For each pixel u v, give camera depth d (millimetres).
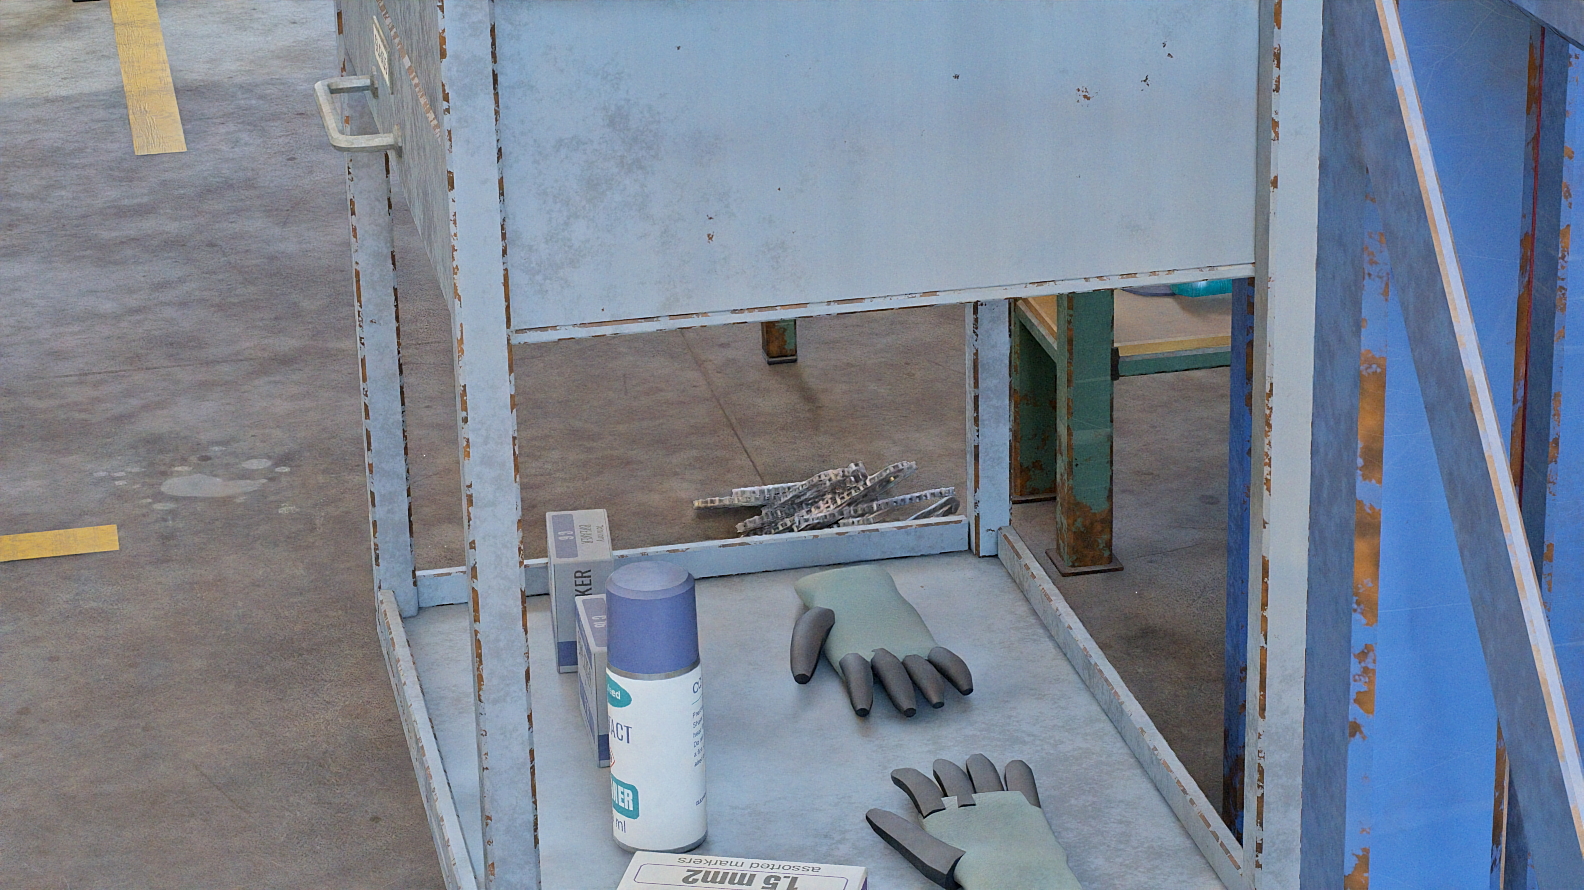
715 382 3627
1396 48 701
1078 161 1971
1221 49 1966
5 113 4591
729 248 1948
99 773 2848
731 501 3319
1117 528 3255
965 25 1932
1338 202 750
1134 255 1996
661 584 2238
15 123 4548
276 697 2970
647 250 1939
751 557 2694
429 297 3890
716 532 3269
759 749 2427
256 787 2819
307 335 3787
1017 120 1956
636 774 2269
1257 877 2116
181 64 4787
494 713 1981
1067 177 1973
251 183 4288
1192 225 1997
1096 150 1971
